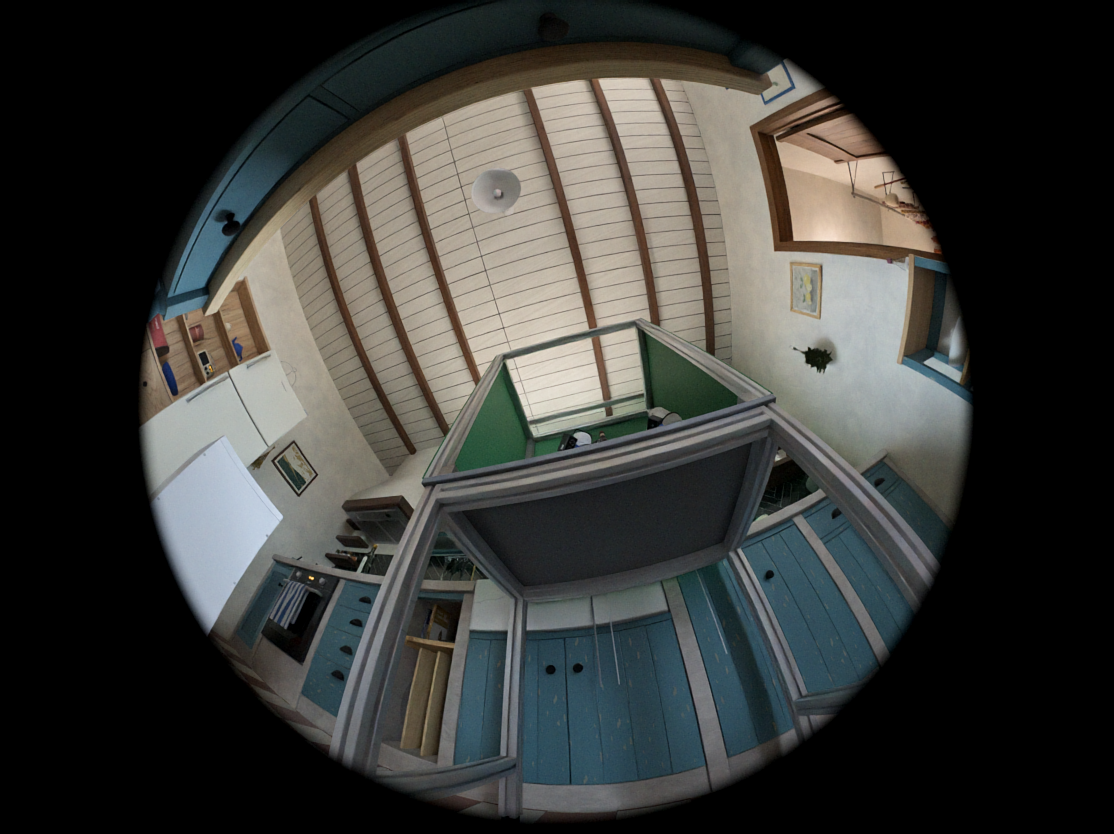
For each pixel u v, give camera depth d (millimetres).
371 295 1972
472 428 911
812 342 1218
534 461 515
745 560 627
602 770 261
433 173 1506
